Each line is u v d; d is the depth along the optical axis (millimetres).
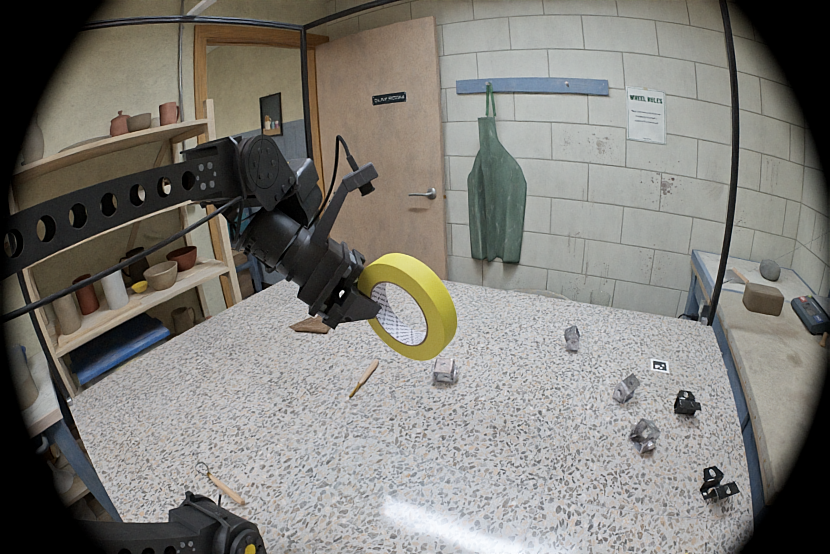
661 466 491
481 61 1789
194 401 729
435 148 1991
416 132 2011
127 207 196
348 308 387
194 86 1467
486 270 2242
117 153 1204
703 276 1255
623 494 462
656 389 682
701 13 1062
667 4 1147
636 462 516
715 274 1211
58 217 140
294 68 2415
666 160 1492
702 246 1522
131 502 430
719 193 1383
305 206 413
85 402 659
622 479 491
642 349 829
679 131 1399
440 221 2139
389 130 2089
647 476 481
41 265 936
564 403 695
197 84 1472
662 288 1715
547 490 505
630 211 1687
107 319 985
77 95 924
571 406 684
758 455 454
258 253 379
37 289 901
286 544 426
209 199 303
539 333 956
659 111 1419
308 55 2220
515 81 1730
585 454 561
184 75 1404
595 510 448
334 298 397
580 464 542
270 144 330
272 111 2658
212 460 570
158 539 192
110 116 1117
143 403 699
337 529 461
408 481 552
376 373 841
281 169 354
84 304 1001
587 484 499
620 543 379
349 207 2440
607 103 1550
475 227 2120
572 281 1986
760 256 1332
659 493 441
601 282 1898
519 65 1699
